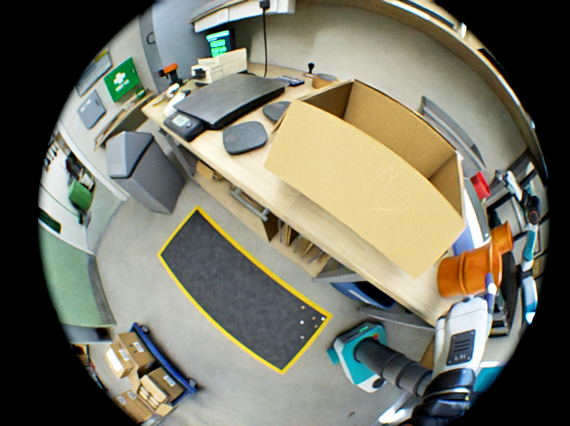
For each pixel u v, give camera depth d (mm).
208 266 1047
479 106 175
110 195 1186
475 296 92
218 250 1100
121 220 1088
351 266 258
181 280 979
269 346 867
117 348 300
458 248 246
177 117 326
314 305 1006
